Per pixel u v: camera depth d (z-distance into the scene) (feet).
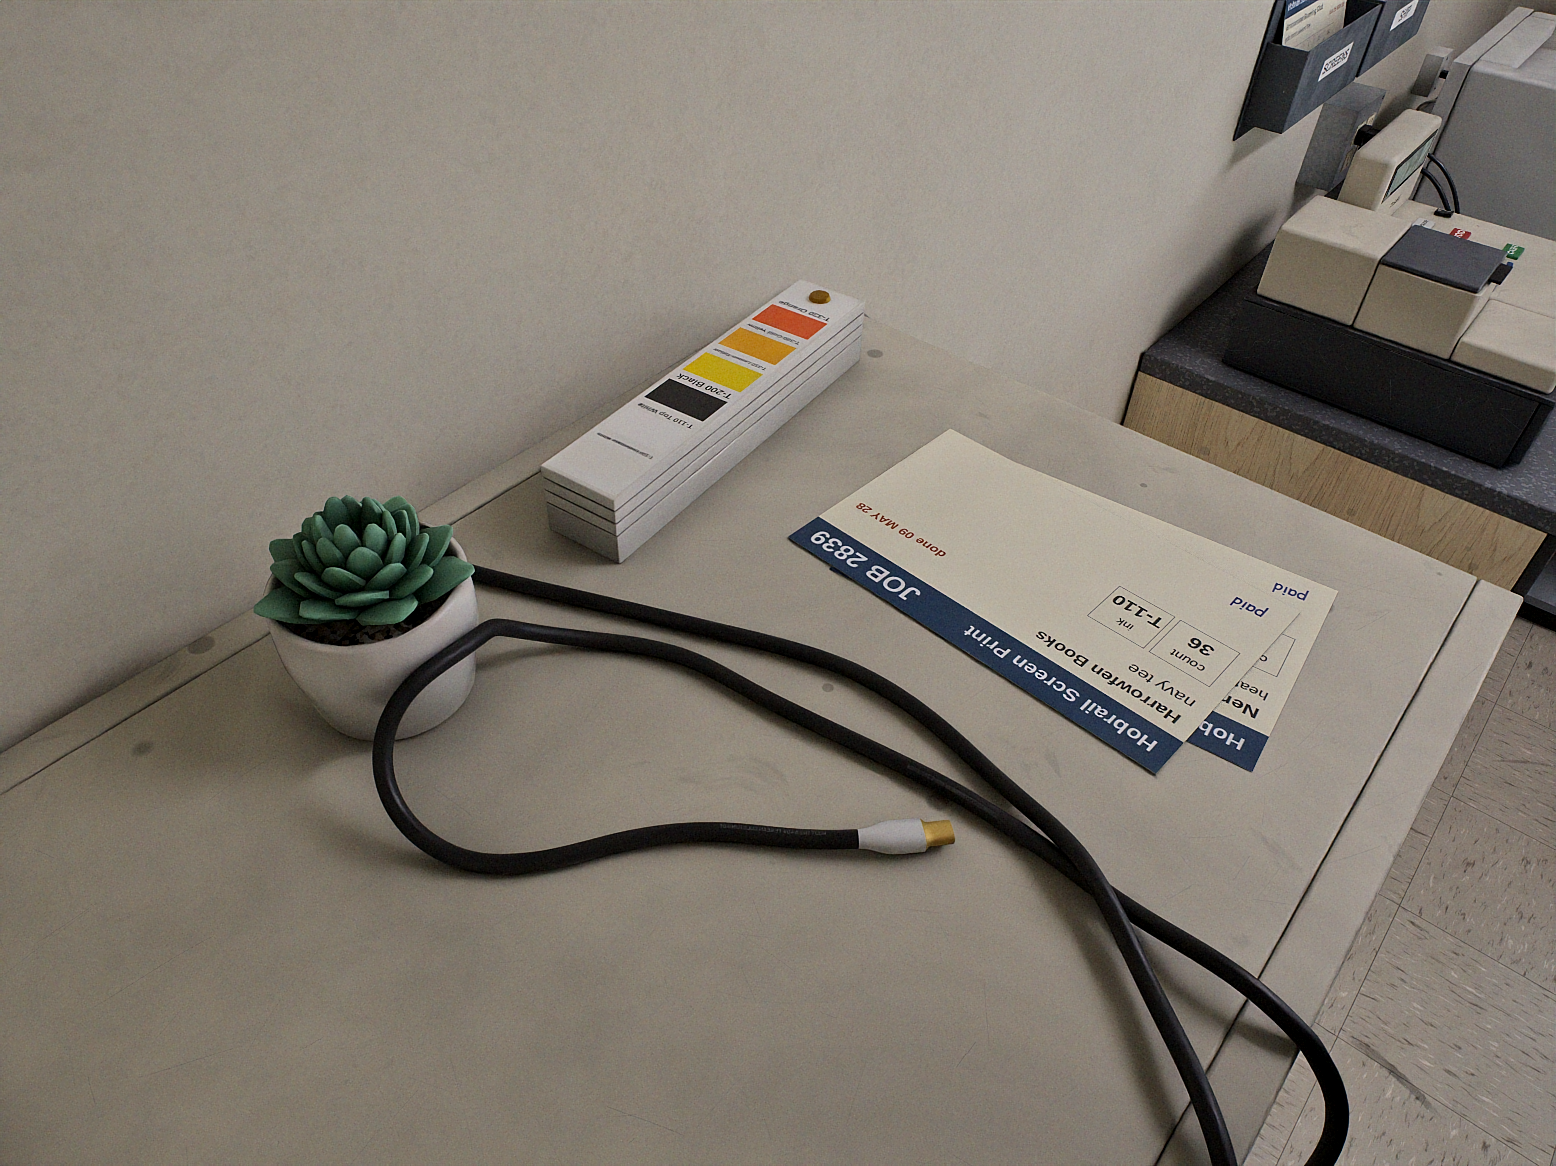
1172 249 4.599
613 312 2.155
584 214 1.980
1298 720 1.640
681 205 2.165
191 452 1.602
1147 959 1.315
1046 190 3.407
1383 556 1.914
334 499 1.436
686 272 2.269
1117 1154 1.190
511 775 1.537
